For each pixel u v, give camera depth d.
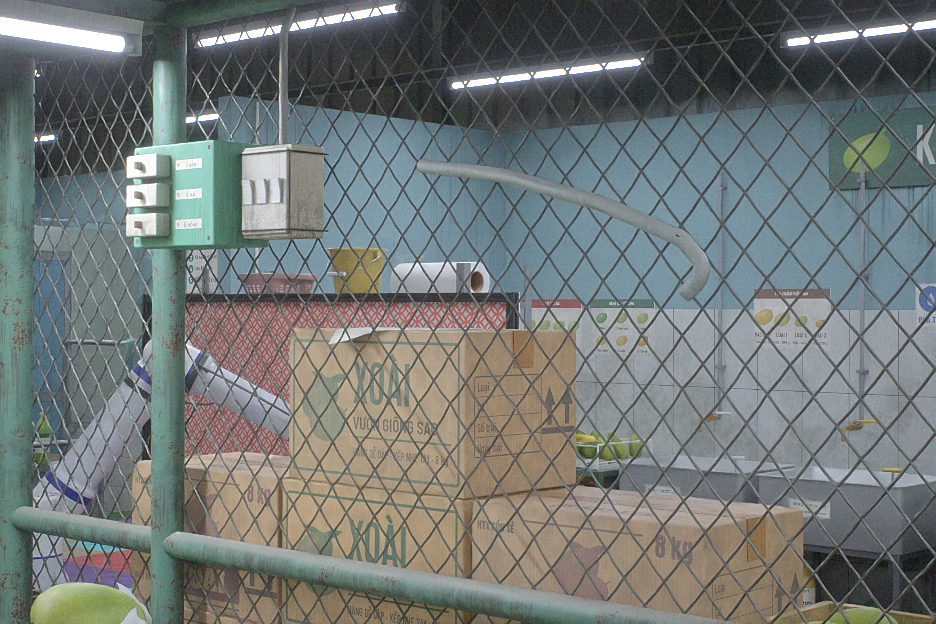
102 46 2.624
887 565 7.077
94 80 11.450
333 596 2.533
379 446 2.472
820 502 6.657
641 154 8.023
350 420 2.519
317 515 2.561
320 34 9.765
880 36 7.189
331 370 2.553
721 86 7.750
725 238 7.675
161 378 2.710
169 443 2.710
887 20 6.046
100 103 11.384
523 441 2.446
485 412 2.263
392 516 2.444
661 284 7.934
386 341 2.465
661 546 2.101
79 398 10.606
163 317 2.710
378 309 5.147
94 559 4.982
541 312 8.467
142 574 2.834
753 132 7.570
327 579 2.423
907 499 6.452
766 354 7.512
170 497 2.710
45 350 10.425
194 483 2.789
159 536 2.710
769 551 2.188
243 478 2.700
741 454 7.605
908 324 7.013
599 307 8.198
